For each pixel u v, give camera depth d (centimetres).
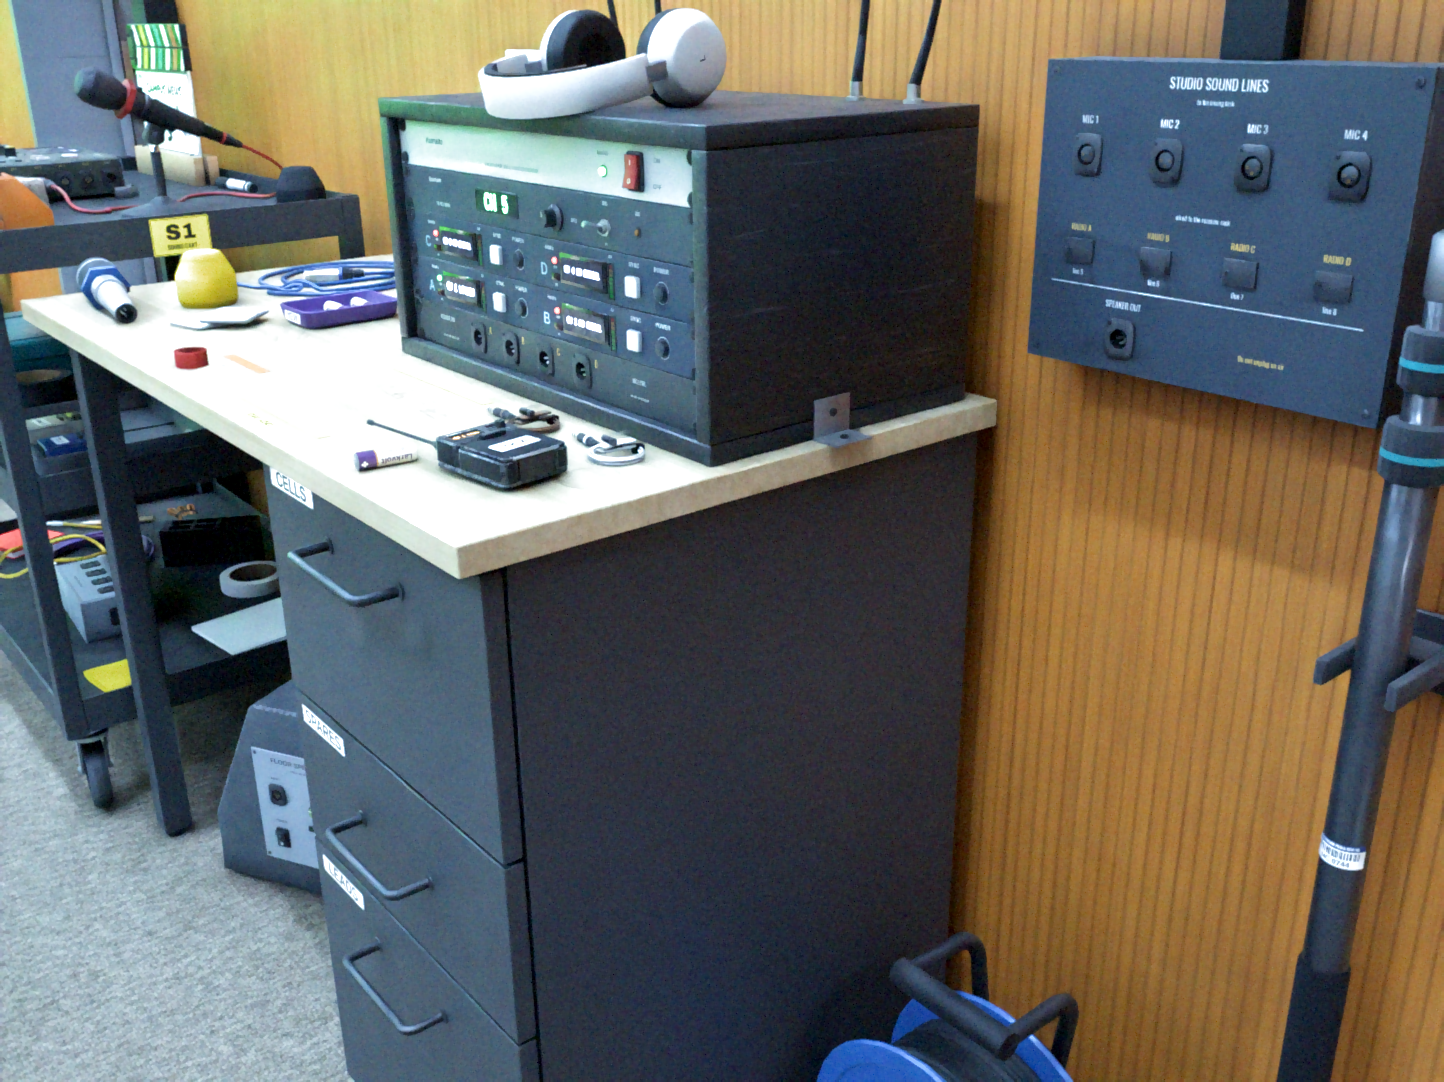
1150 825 124.3
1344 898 101.9
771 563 112.1
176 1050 160.1
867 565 119.9
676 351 108.4
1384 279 90.1
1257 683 112.0
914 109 110.3
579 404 119.5
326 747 128.4
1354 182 90.0
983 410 123.5
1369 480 100.5
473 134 124.8
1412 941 106.7
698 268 101.9
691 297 105.2
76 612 222.5
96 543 258.7
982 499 130.8
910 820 134.7
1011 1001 144.6
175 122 196.9
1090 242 106.9
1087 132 105.0
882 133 108.7
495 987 109.9
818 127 104.2
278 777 181.4
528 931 106.5
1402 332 91.4
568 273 117.5
